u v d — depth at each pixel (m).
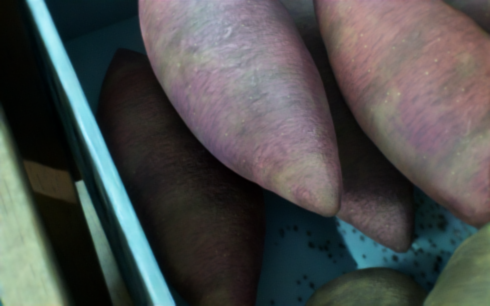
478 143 0.388
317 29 0.457
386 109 0.399
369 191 0.430
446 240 0.466
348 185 0.432
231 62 0.391
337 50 0.415
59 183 0.556
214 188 0.423
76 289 0.670
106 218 0.441
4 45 0.447
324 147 0.386
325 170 0.382
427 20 0.401
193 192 0.420
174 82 0.406
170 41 0.407
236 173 0.431
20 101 0.484
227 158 0.396
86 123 0.371
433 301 0.351
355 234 0.468
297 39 0.411
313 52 0.449
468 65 0.393
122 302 1.174
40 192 0.556
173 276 0.420
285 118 0.384
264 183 0.392
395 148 0.404
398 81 0.395
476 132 0.388
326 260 0.463
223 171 0.427
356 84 0.407
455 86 0.390
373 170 0.431
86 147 0.374
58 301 0.310
